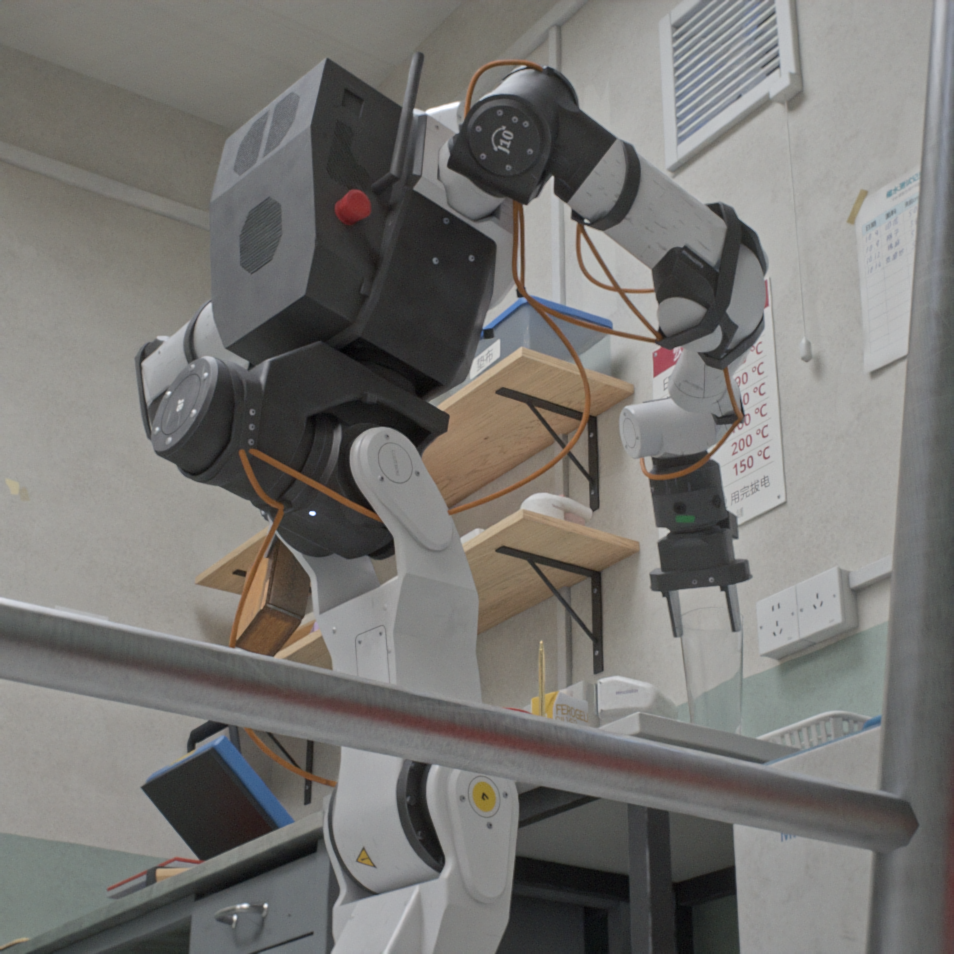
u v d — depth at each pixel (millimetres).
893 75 2851
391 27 4282
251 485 1862
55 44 4351
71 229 4268
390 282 1952
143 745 3895
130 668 235
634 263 3331
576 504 3121
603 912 2846
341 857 1859
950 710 308
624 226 1977
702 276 1963
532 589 3254
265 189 2010
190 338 2348
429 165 2005
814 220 2926
